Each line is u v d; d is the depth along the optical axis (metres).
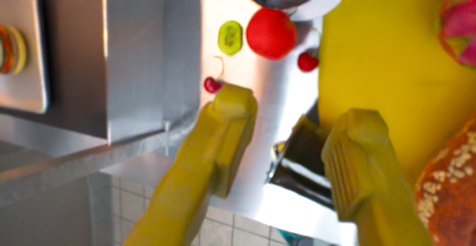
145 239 0.086
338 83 0.363
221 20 0.420
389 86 0.339
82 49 0.553
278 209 0.429
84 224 1.833
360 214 0.113
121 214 1.973
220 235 1.632
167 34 0.465
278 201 0.427
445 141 0.324
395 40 0.329
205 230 1.673
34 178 0.307
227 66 0.428
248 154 0.436
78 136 0.604
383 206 0.103
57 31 0.576
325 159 0.141
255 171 0.435
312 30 0.368
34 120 0.660
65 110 0.605
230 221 1.586
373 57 0.341
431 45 0.315
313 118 0.385
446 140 0.323
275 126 0.410
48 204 1.603
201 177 0.104
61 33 0.572
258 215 0.445
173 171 0.104
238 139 0.115
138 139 0.440
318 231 0.407
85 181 1.796
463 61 0.253
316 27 0.365
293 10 0.353
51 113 0.628
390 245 0.093
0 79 0.693
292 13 0.338
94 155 0.371
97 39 0.531
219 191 0.121
